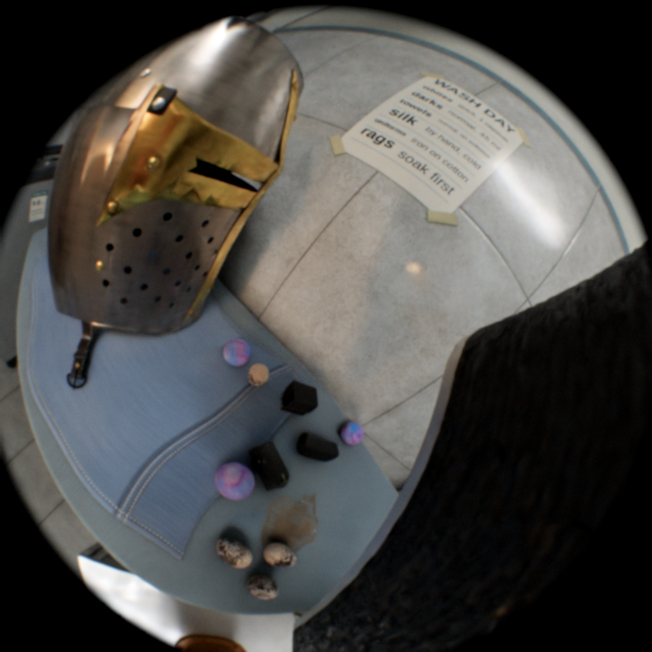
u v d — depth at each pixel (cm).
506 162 11.3
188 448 13.8
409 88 10.0
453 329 25.2
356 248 26.1
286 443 21.7
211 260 17.4
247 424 19.9
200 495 11.4
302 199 25.6
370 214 23.5
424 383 29.8
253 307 35.9
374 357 31.3
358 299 28.9
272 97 5.7
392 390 32.3
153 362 16.3
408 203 21.1
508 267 18.6
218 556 7.9
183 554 6.2
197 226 11.5
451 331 25.5
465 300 23.1
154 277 11.8
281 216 27.7
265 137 8.7
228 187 10.3
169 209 8.3
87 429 7.0
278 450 20.4
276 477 15.5
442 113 11.2
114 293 9.5
